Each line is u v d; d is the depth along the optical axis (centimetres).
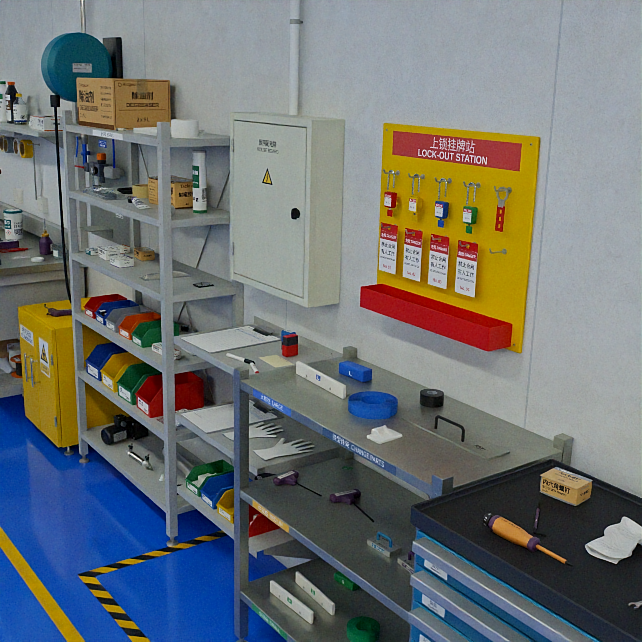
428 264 258.7
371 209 278.4
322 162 281.5
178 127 324.1
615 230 206.5
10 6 529.6
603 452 217.9
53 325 423.0
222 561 347.6
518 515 192.5
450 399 257.9
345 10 275.5
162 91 367.6
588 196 211.4
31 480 411.6
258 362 299.5
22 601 317.7
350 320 295.2
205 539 363.5
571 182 214.8
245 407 273.0
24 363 458.9
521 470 212.2
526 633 169.1
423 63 250.7
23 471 420.6
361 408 241.9
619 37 198.6
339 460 302.0
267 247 306.4
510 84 226.1
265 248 307.5
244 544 285.2
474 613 177.0
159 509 387.6
